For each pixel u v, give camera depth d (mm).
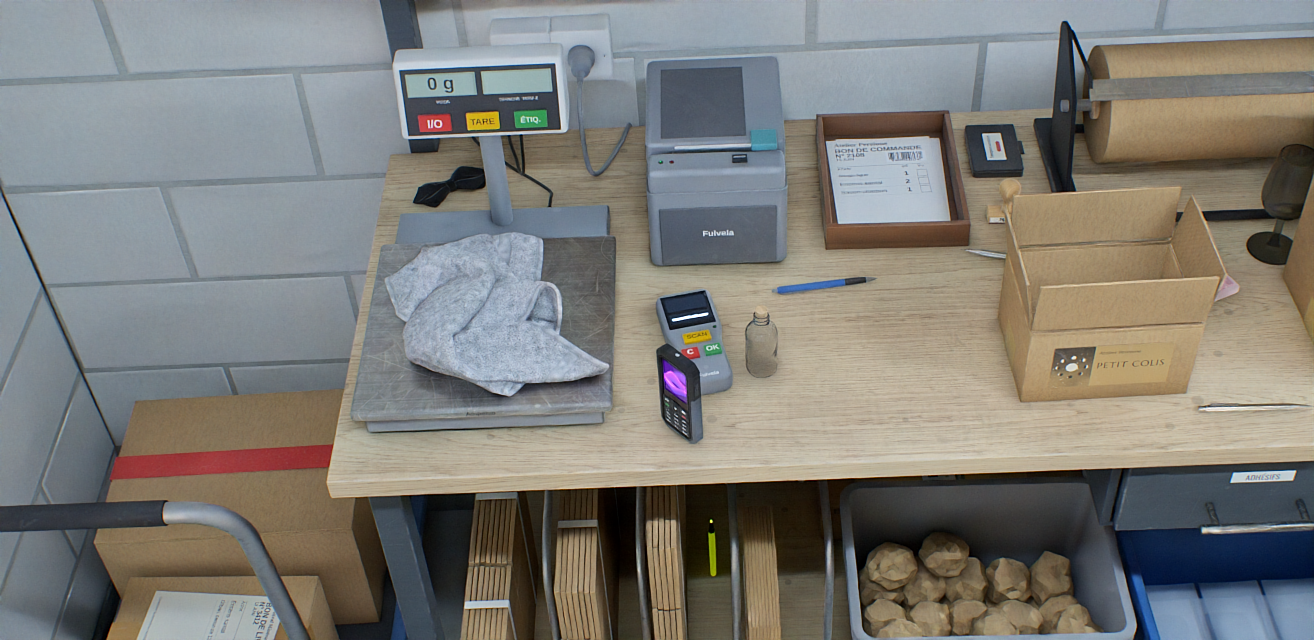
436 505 2930
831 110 2319
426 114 1938
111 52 2233
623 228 2125
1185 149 2027
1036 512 2416
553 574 2625
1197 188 2132
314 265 2520
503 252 1985
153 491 2465
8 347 2408
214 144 2349
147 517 1783
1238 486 1886
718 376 1878
